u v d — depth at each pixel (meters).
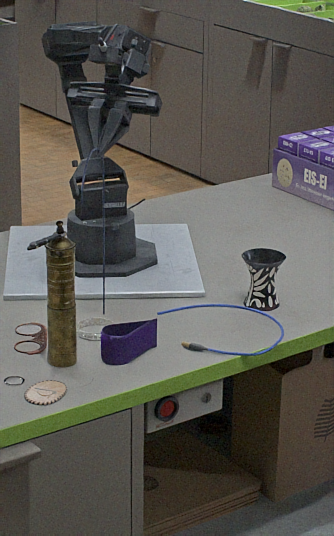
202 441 2.721
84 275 2.305
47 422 1.852
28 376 1.964
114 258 2.339
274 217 2.653
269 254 2.229
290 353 2.110
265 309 2.205
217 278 2.341
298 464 2.515
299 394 2.449
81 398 1.900
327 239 2.537
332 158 2.676
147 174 6.072
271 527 2.411
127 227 2.343
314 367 2.449
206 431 2.753
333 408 2.522
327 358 2.667
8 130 5.036
